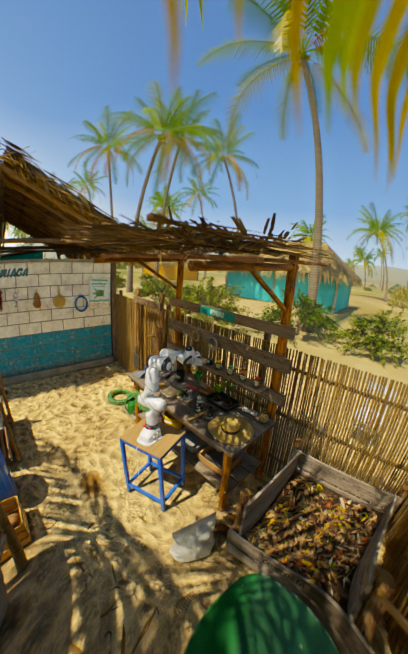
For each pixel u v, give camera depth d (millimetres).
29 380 3662
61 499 1715
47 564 1131
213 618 758
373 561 871
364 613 823
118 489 2025
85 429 2801
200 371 2747
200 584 1205
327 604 923
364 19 191
